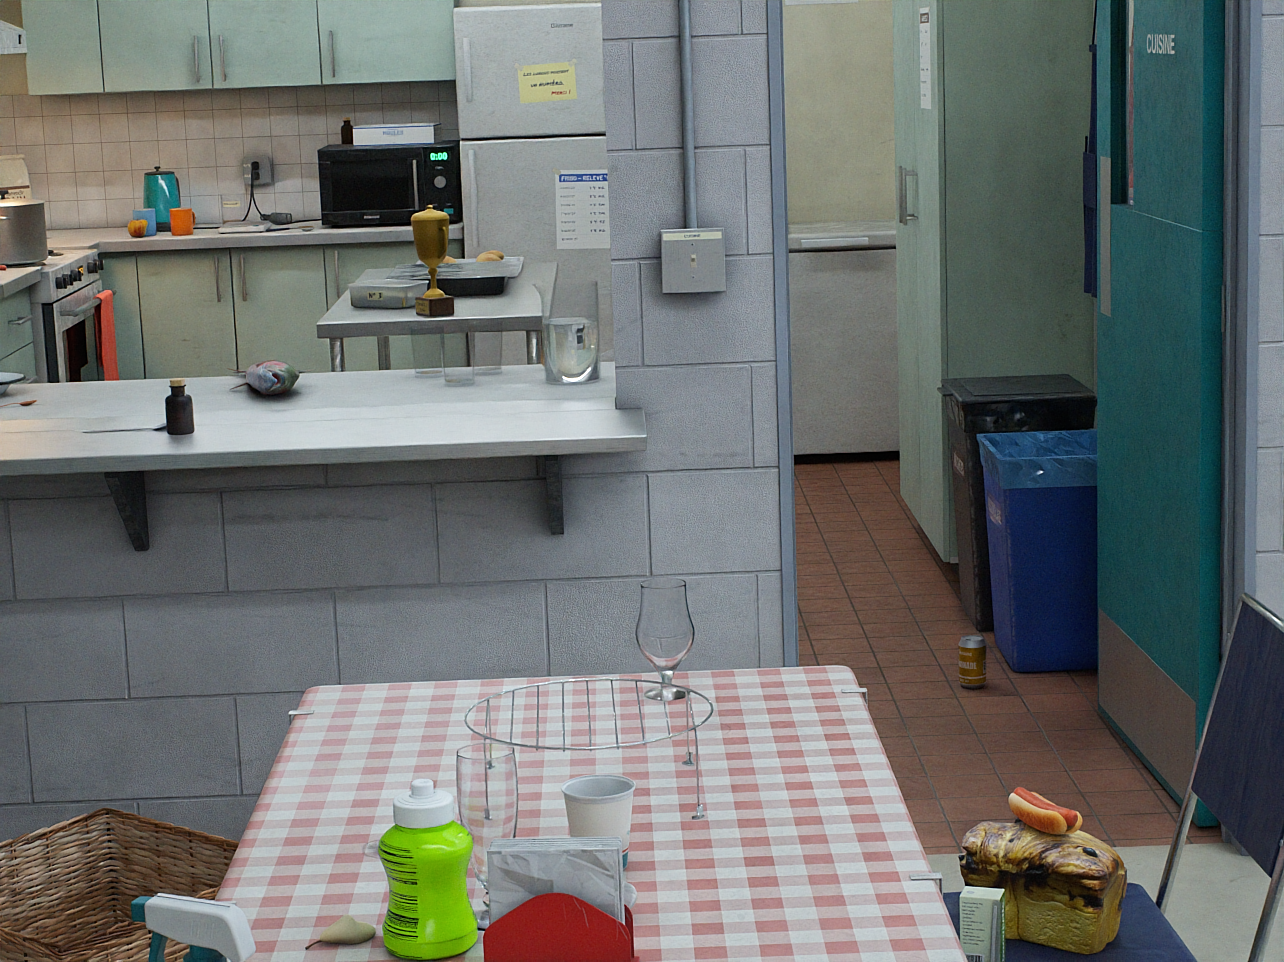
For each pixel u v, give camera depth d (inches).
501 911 91.41
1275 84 176.02
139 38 352.45
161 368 351.52
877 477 343.48
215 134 367.82
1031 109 261.97
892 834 106.45
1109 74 210.13
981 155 262.80
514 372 200.45
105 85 353.61
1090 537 236.95
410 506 180.76
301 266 349.12
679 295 178.16
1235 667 126.50
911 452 296.42
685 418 179.86
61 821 184.84
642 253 177.55
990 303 265.80
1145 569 205.46
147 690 183.05
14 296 302.11
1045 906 121.97
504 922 91.07
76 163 368.29
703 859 104.18
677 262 175.98
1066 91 261.68
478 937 96.22
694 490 180.88
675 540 181.56
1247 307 178.87
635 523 181.27
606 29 174.52
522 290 270.60
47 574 181.27
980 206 263.82
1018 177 263.30
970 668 234.64
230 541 181.03
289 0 351.79
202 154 368.34
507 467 180.33
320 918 98.91
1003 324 266.25
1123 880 122.27
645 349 178.86
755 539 181.65
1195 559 189.80
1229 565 185.65
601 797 101.42
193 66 353.31
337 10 352.17
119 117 367.12
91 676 182.77
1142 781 205.45
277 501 180.52
